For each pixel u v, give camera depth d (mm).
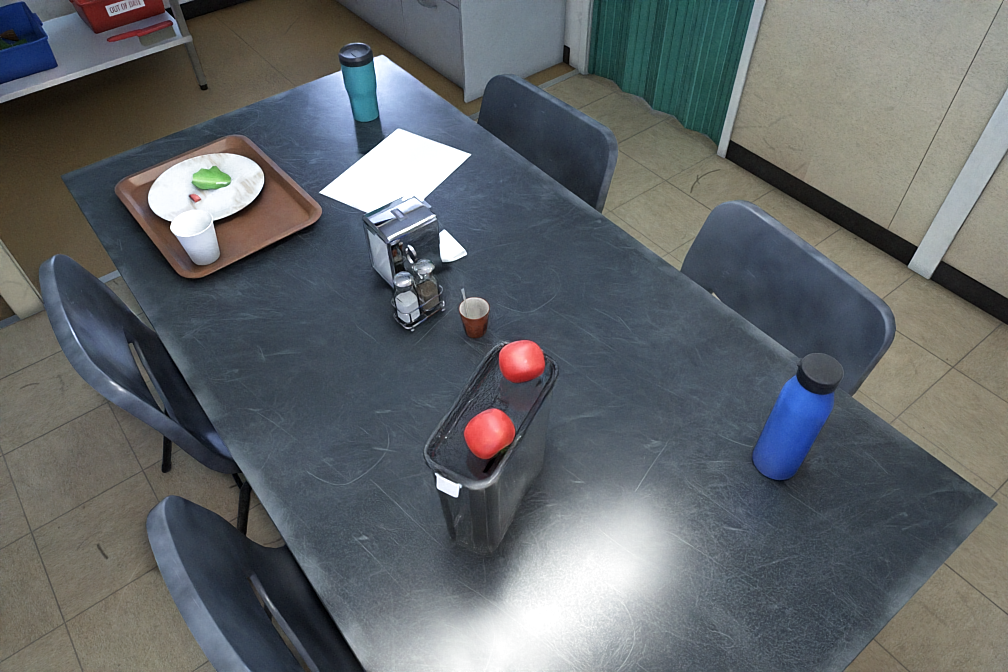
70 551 1880
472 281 1458
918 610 1740
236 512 1944
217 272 1489
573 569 1061
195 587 979
